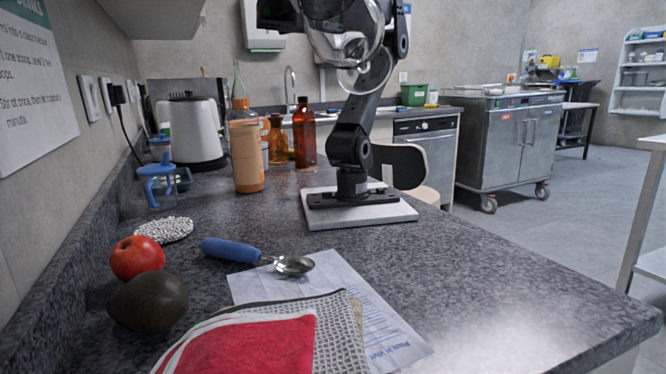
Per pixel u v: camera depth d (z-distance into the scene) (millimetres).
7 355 252
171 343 358
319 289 438
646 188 1521
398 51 705
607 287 421
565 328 358
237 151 787
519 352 329
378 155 1648
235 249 498
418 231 589
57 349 326
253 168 805
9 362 249
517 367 313
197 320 391
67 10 663
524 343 340
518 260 487
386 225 617
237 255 496
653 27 4498
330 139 649
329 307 348
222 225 647
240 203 759
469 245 534
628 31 4739
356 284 445
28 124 382
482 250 518
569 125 5184
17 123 356
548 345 337
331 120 2195
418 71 3087
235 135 776
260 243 569
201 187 888
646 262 1642
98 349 355
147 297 336
